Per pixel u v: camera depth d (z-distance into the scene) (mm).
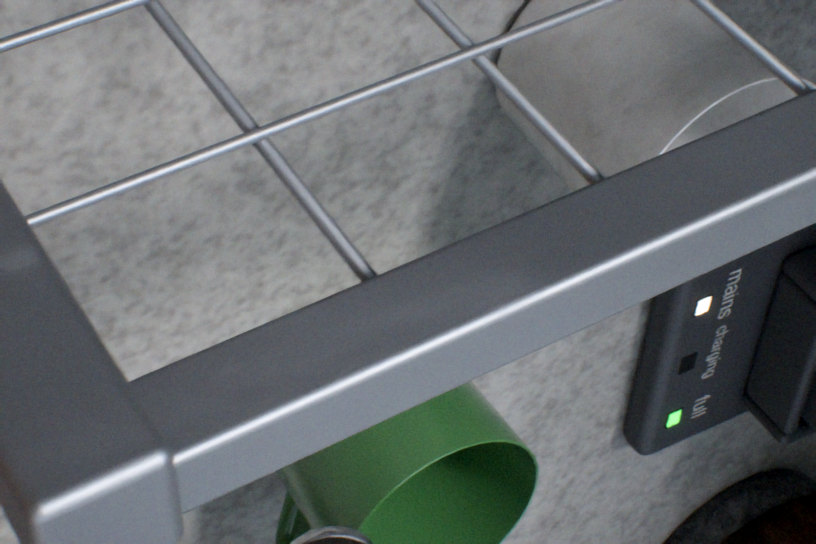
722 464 846
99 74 483
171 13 482
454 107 571
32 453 275
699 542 851
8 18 455
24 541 282
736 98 576
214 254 556
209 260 556
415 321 299
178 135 514
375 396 297
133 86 492
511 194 618
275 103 526
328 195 566
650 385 732
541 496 773
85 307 541
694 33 524
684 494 846
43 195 501
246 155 534
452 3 538
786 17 635
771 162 327
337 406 293
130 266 539
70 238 518
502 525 609
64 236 516
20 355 288
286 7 503
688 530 859
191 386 290
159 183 523
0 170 487
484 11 548
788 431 748
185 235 543
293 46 515
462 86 566
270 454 292
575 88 532
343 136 552
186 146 518
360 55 532
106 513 275
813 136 332
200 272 558
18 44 360
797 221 332
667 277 321
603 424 760
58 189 503
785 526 839
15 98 473
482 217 617
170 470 277
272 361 293
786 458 879
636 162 511
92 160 502
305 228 571
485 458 616
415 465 550
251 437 286
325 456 568
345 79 535
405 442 556
